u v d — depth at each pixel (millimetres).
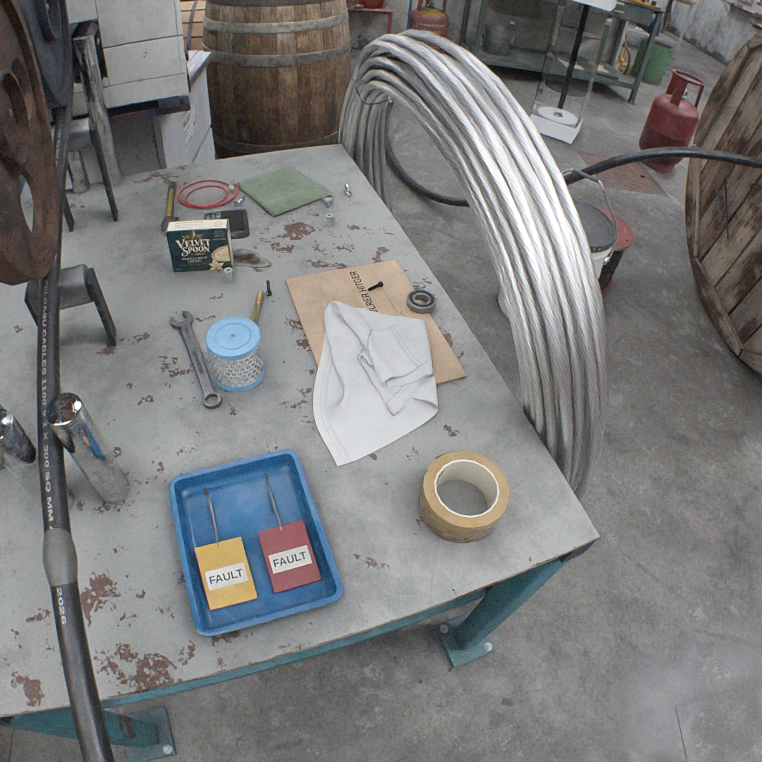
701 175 1997
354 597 570
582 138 3138
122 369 753
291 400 744
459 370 801
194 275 905
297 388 759
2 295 841
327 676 1072
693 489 1462
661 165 2935
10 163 486
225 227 859
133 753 896
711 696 1054
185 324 815
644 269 2197
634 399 1682
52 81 717
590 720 1027
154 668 491
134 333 803
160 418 703
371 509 645
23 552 551
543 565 689
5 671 456
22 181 738
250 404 733
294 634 536
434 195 2302
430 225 2238
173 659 501
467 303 1919
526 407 763
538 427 734
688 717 1021
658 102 2714
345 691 1053
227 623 532
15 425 476
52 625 502
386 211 1084
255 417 719
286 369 780
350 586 578
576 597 1230
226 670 502
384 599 571
